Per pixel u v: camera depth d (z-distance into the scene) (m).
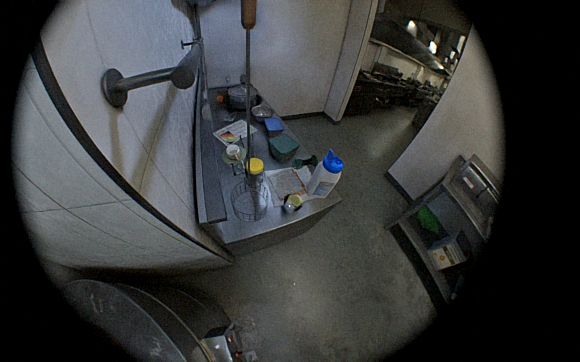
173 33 0.423
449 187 0.604
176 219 0.248
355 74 1.970
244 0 0.175
